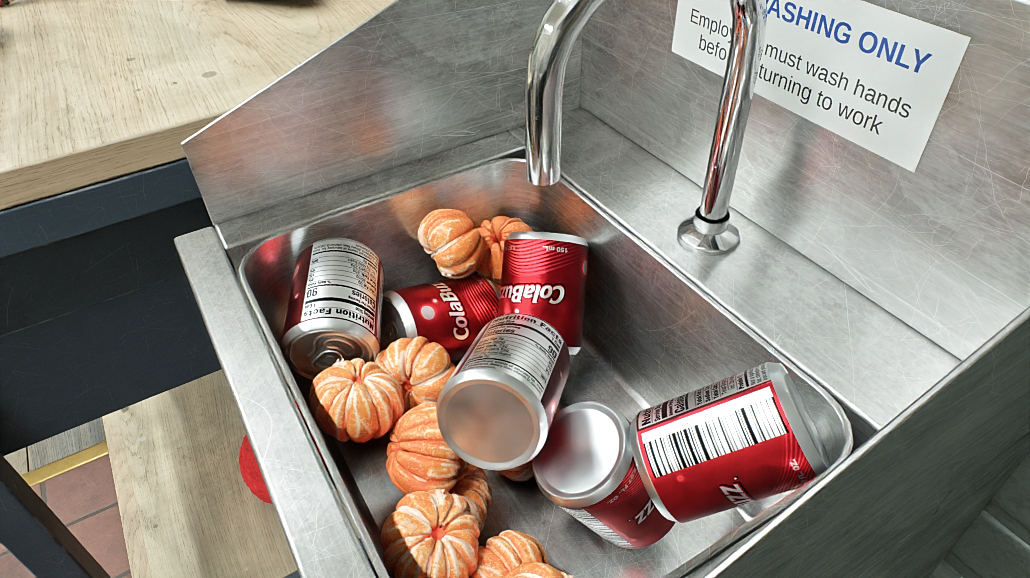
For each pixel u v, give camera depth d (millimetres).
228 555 1091
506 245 533
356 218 540
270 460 363
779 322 426
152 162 569
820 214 446
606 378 567
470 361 402
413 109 554
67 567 772
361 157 555
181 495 1175
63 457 1411
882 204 404
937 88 351
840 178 423
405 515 387
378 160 565
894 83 370
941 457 279
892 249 409
